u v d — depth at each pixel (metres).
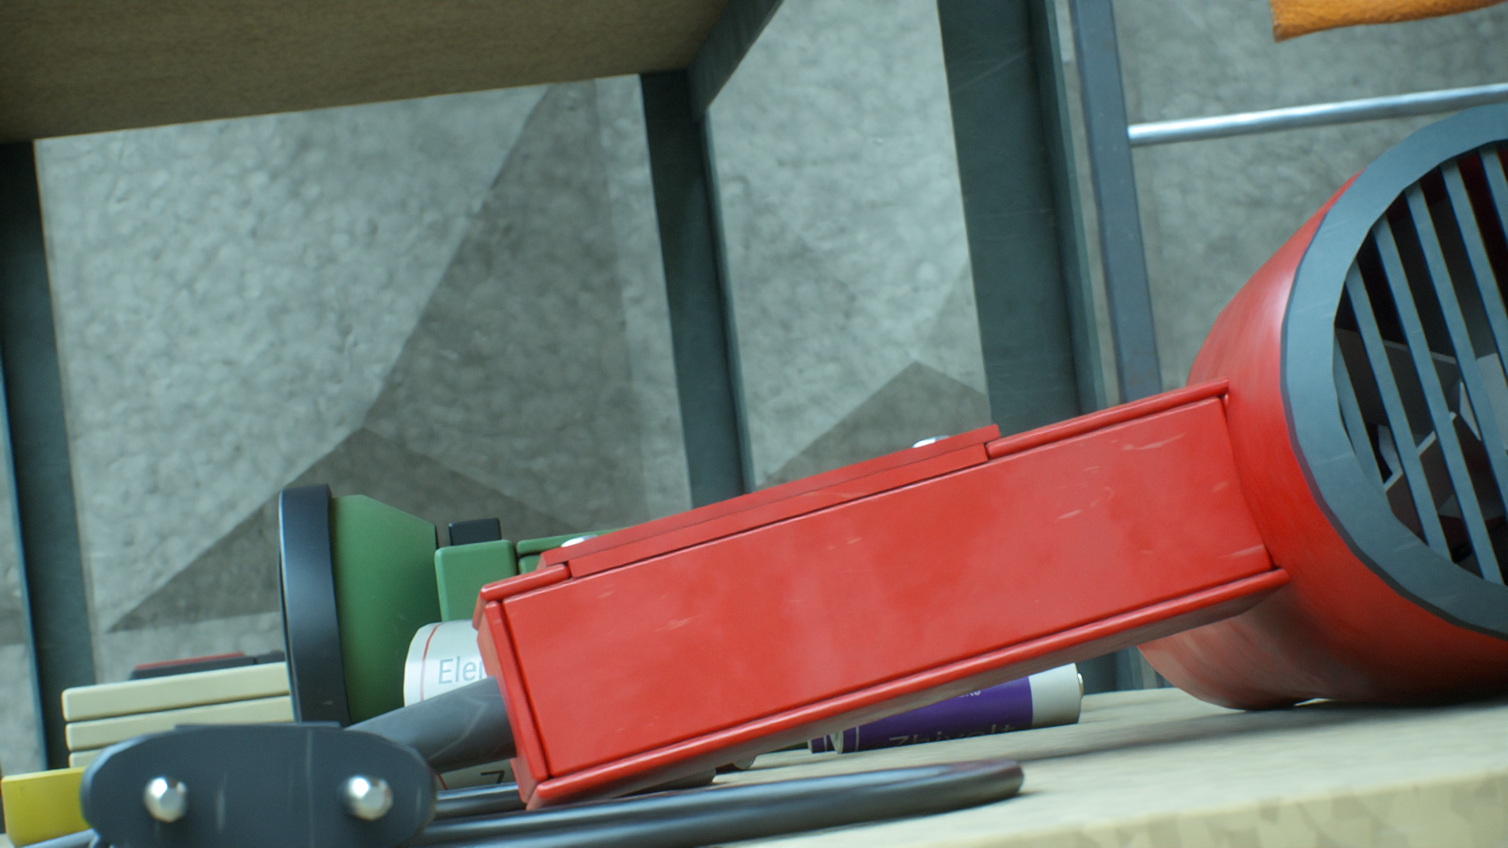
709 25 2.118
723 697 0.620
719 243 2.230
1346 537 0.596
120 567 2.380
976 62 1.352
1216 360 0.649
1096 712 0.996
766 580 0.623
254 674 1.381
